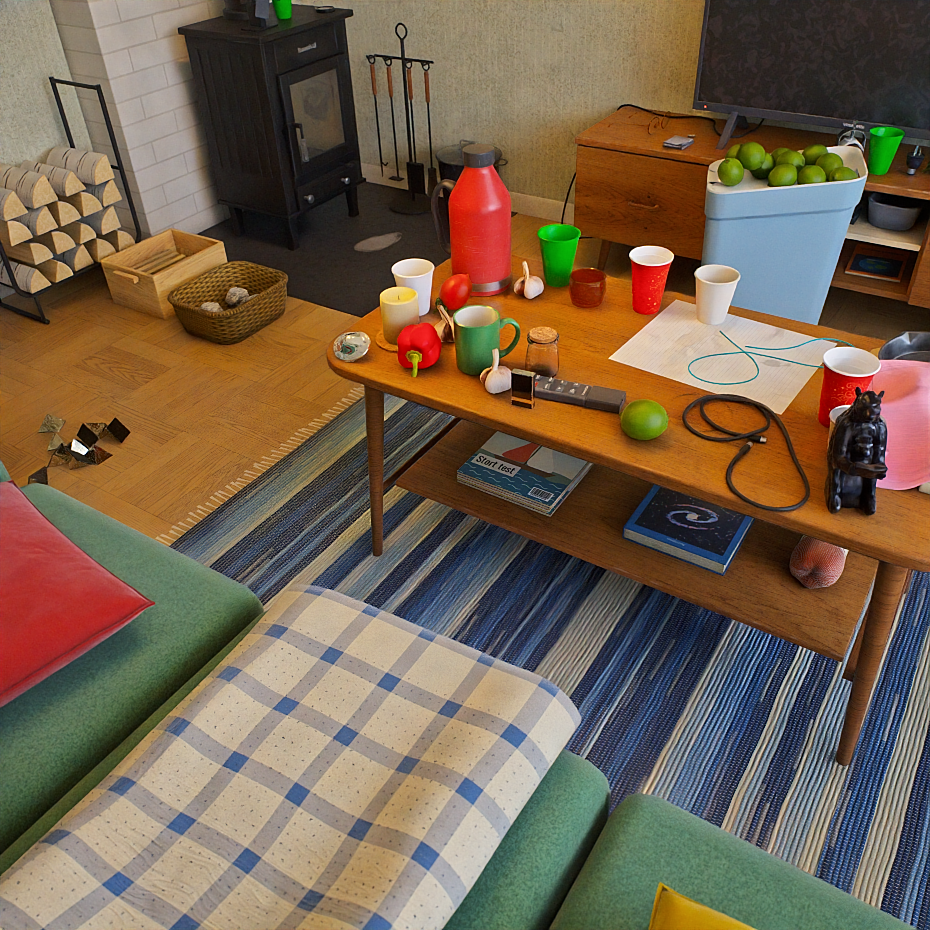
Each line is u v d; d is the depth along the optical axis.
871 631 1.258
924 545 1.118
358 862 0.842
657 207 2.598
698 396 1.407
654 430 1.283
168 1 2.891
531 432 1.352
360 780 0.924
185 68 3.027
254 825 0.889
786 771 1.423
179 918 0.817
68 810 0.955
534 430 1.351
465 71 3.147
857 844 1.322
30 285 2.676
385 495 2.021
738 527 1.550
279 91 2.808
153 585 1.225
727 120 2.515
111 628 1.096
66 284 2.992
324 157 3.063
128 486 2.091
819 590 1.461
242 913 0.818
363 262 3.037
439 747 0.938
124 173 2.841
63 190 2.693
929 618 1.668
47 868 0.831
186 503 2.032
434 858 0.822
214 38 2.753
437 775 0.898
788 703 1.527
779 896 0.853
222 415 2.318
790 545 1.549
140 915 0.820
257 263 3.063
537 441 1.354
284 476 2.093
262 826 0.888
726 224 2.149
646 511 1.593
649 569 1.515
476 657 1.043
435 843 0.833
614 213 2.703
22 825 0.970
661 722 1.506
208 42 2.801
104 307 2.843
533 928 0.858
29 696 1.080
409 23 3.166
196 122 3.136
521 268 1.806
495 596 1.755
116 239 2.898
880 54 2.244
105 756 1.045
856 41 2.258
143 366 2.535
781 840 1.331
